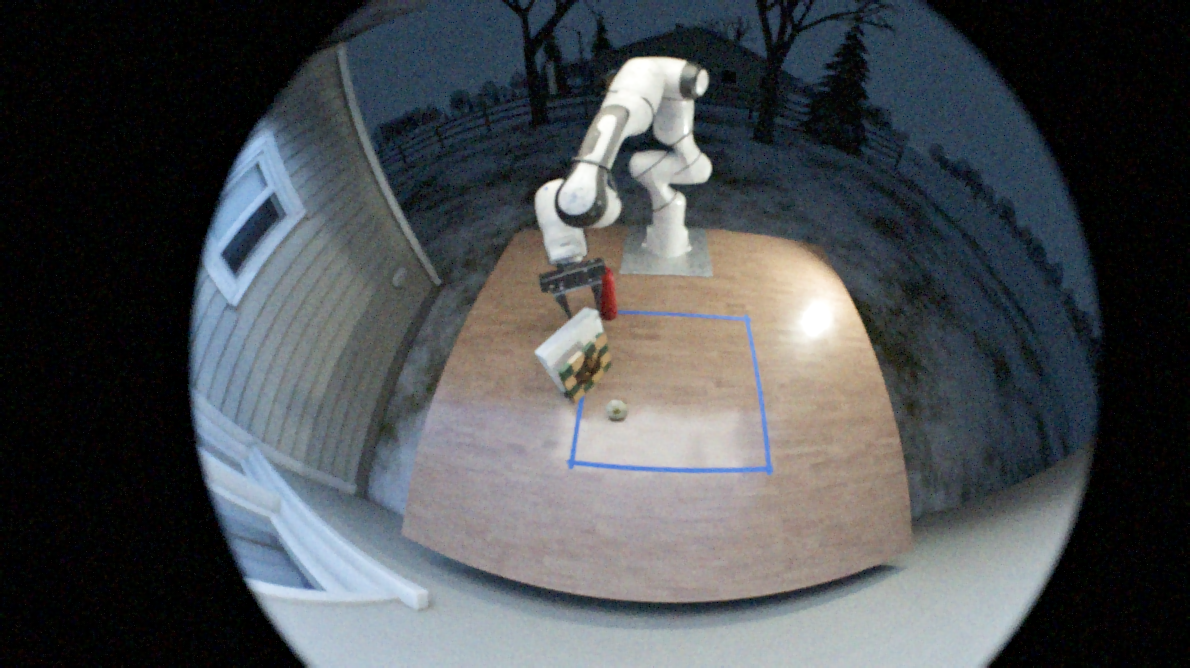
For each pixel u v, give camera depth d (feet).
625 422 2.241
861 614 0.958
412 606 0.840
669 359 2.553
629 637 1.265
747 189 10.229
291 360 2.182
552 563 1.635
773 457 2.056
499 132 22.030
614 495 1.932
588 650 1.024
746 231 8.262
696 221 8.489
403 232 4.991
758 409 2.283
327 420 3.047
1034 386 4.618
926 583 0.878
